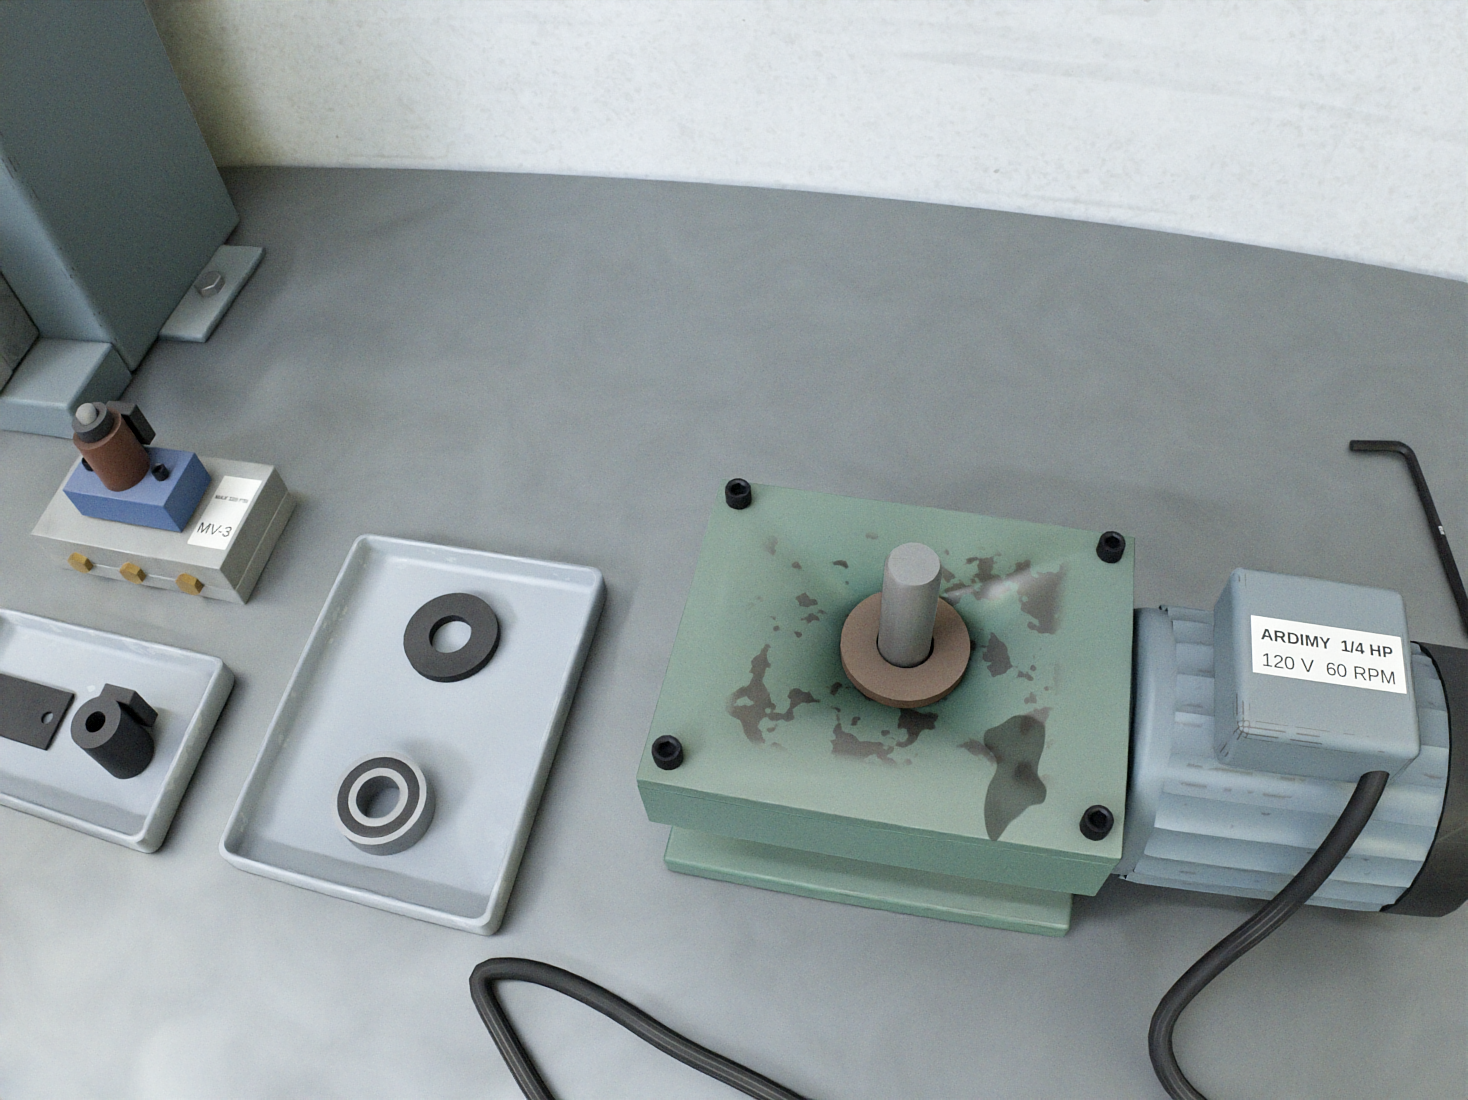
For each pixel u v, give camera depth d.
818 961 0.394
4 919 0.417
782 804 0.339
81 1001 0.396
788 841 0.363
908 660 0.355
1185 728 0.337
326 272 0.639
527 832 0.425
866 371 0.559
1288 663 0.316
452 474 0.539
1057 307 0.577
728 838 0.411
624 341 0.583
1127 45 0.535
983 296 0.585
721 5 0.571
